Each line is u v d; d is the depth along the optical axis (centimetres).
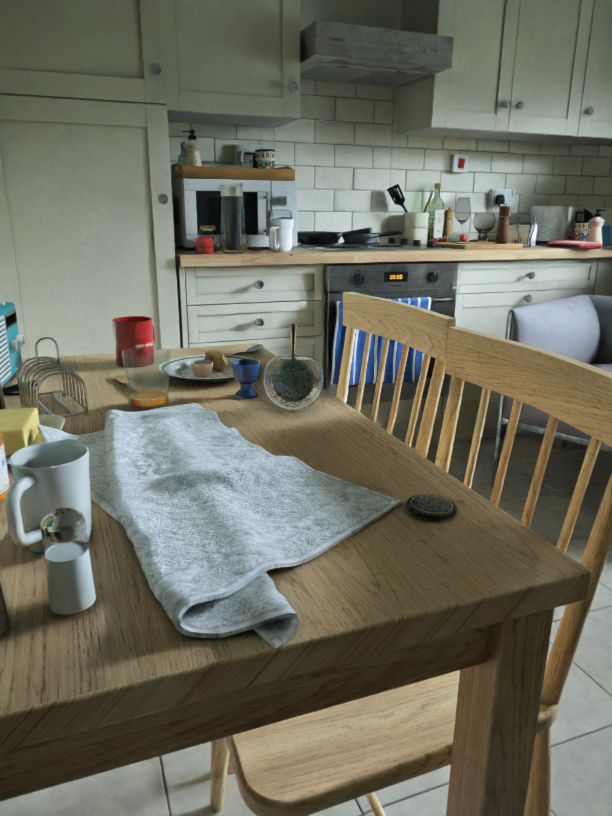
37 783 47.4
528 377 89.7
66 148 202.6
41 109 196.4
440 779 122.7
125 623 49.7
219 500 67.0
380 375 139.5
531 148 331.1
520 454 288.0
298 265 242.9
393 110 298.5
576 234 303.6
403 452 85.5
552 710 80.4
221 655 46.2
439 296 264.6
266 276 240.4
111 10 196.3
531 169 334.6
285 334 249.1
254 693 52.4
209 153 274.4
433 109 270.8
